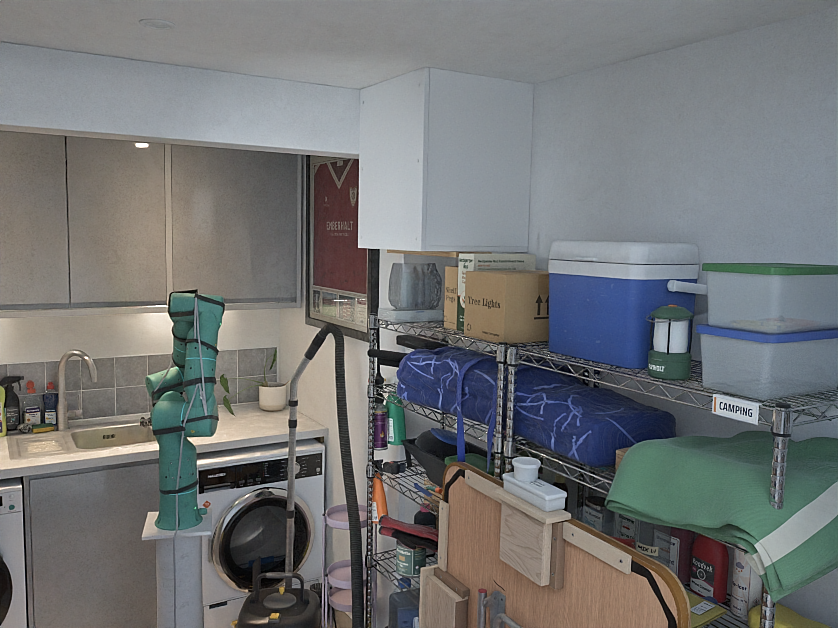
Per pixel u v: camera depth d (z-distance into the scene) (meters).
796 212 1.708
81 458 2.937
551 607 1.831
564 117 2.364
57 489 2.911
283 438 3.363
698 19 1.728
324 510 3.555
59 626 2.966
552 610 1.827
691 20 1.737
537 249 2.501
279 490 3.295
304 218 3.641
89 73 2.193
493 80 2.400
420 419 2.924
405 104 2.372
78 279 3.121
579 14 1.708
